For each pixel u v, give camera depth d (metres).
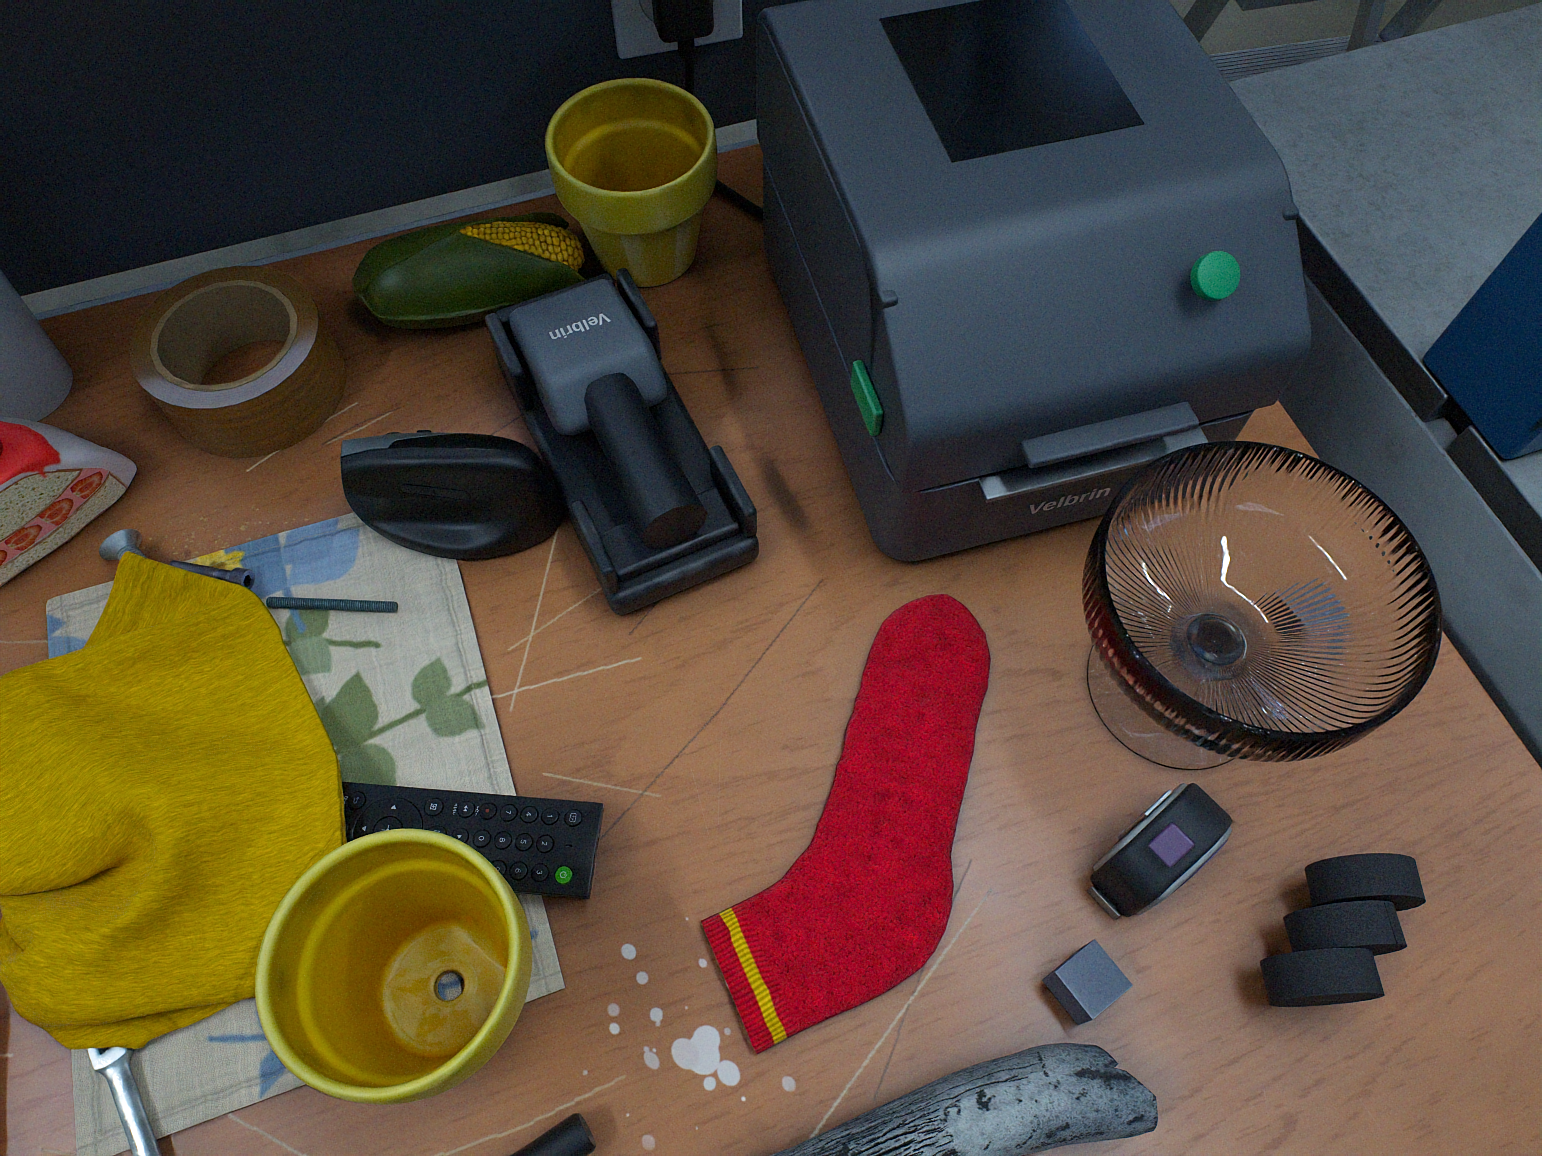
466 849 0.446
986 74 0.543
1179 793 0.508
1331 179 0.801
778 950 0.515
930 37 0.557
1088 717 0.580
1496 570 0.711
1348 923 0.486
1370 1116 0.491
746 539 0.603
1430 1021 0.510
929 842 0.539
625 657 0.595
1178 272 0.512
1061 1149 0.484
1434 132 0.825
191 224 0.709
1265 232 0.517
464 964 0.507
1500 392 0.667
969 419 0.504
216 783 0.521
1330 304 0.784
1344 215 0.783
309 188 0.716
